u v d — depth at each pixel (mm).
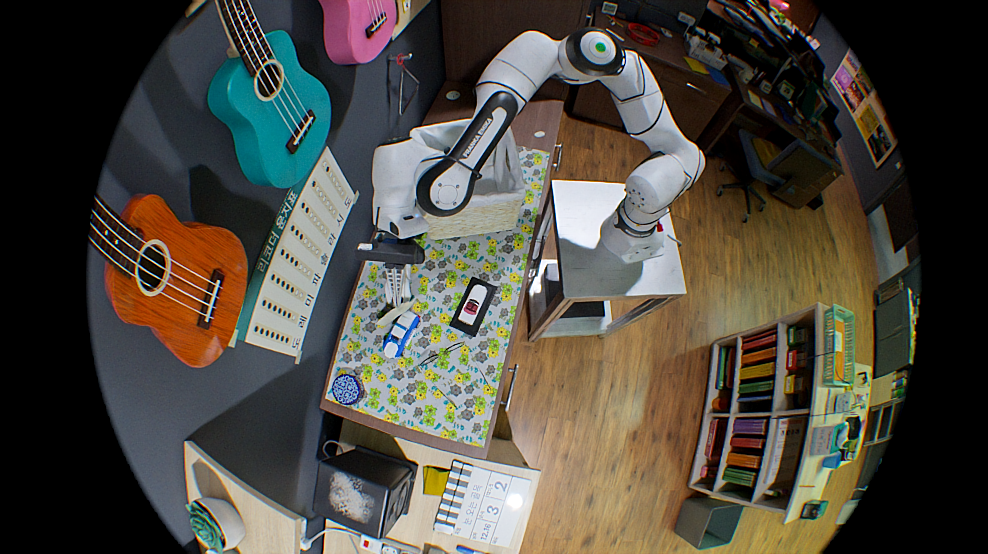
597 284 976
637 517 1455
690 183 692
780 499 867
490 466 883
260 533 271
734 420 1342
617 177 2098
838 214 2284
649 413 1649
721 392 1624
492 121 555
